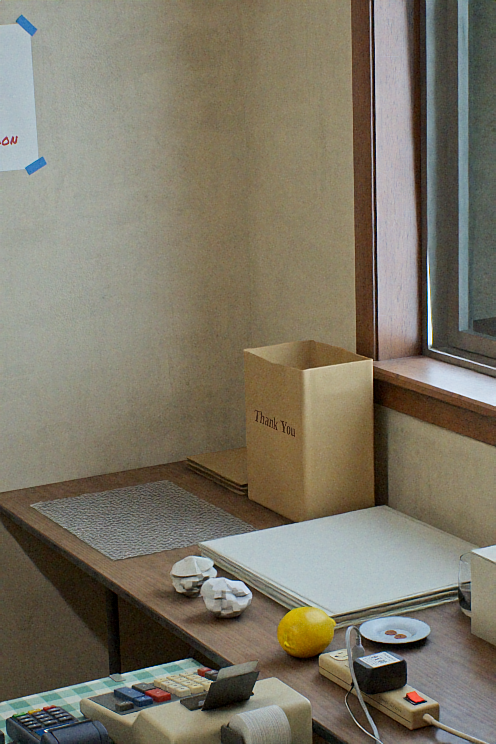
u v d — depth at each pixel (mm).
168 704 2302
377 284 3263
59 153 3442
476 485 3066
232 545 3044
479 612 2649
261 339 3696
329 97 3325
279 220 3559
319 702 2439
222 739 2237
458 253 3271
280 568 2919
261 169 3597
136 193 3539
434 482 3182
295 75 3425
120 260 3550
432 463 3180
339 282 3383
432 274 3294
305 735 2305
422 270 3303
